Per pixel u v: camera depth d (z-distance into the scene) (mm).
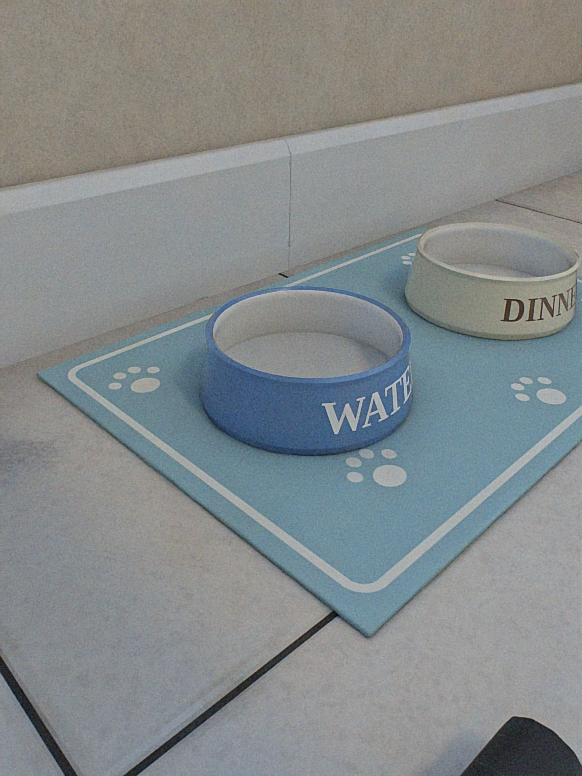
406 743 248
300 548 323
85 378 448
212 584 308
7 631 285
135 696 261
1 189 429
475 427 410
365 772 238
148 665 272
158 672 270
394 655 279
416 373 463
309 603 300
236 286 586
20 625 287
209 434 398
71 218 456
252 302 454
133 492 360
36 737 247
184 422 408
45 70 421
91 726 250
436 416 419
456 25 670
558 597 306
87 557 320
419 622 293
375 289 580
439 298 515
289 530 333
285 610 297
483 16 693
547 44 794
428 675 271
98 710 256
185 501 355
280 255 608
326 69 578
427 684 268
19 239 437
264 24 517
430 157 701
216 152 524
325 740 248
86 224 465
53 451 388
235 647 280
